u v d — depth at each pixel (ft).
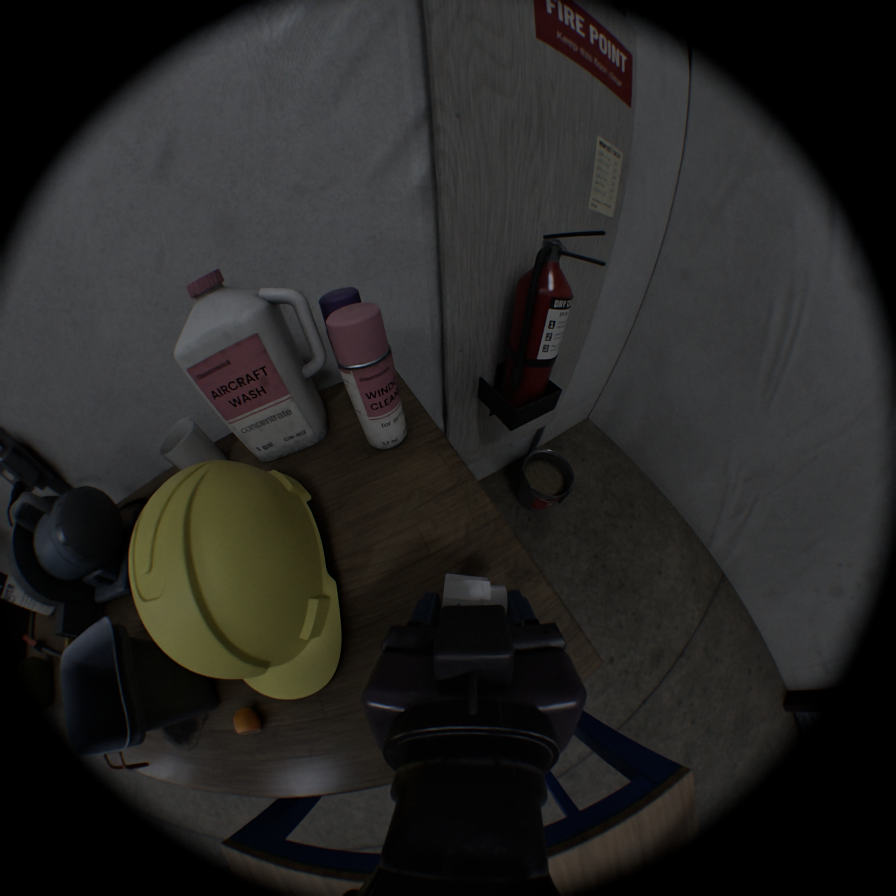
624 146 0.710
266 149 0.445
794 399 0.931
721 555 2.405
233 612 0.354
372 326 0.693
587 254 1.566
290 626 0.477
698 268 1.645
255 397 0.846
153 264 0.504
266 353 0.751
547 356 1.607
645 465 4.029
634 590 2.720
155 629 0.226
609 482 4.069
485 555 0.807
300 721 0.413
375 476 1.055
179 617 0.259
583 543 3.408
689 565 2.674
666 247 1.913
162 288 0.614
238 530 0.449
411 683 0.223
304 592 0.558
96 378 0.555
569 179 0.964
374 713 0.188
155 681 0.219
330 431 1.254
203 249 0.634
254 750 0.287
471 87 0.401
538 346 1.551
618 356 3.770
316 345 0.946
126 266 0.401
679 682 1.459
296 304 0.777
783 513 1.205
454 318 1.576
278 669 0.492
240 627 0.354
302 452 1.171
